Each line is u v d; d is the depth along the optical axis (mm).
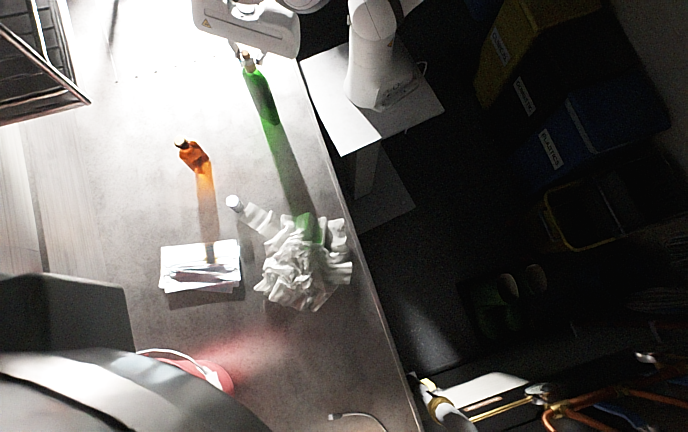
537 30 1346
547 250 1553
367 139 986
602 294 1527
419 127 1889
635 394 645
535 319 1652
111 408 120
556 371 1051
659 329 1009
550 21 1343
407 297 1695
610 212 1379
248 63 701
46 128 782
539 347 1394
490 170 1833
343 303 801
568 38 1326
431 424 952
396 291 1702
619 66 1298
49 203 714
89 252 783
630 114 1256
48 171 742
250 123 900
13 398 107
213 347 782
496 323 1612
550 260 1728
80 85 434
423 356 1636
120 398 129
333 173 861
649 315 1341
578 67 1299
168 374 178
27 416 101
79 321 184
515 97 1577
